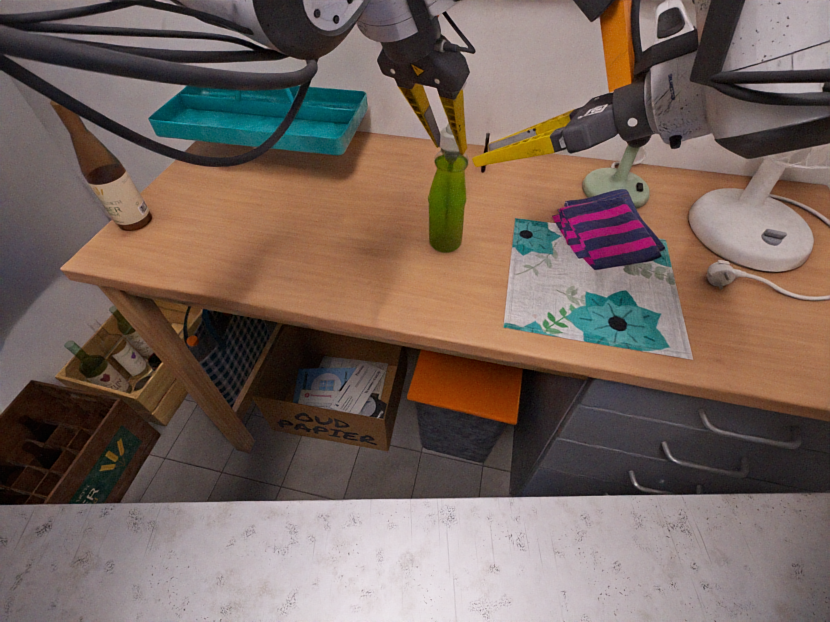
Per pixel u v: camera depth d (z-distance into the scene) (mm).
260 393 1299
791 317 646
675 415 669
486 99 891
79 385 1331
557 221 788
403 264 720
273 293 678
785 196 841
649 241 725
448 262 723
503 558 558
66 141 1245
